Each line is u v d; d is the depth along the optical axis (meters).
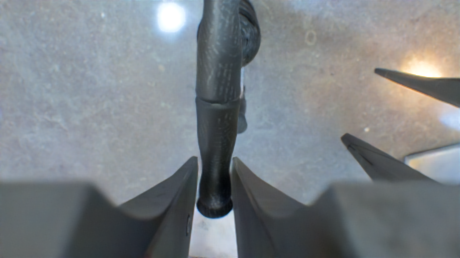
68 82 0.335
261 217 0.072
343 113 0.346
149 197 0.082
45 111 0.351
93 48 0.317
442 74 0.323
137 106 0.346
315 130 0.356
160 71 0.327
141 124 0.357
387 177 0.148
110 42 0.314
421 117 0.346
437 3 0.292
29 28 0.309
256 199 0.082
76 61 0.324
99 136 0.365
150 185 0.397
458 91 0.120
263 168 0.382
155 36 0.311
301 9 0.296
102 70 0.328
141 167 0.385
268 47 0.314
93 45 0.316
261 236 0.067
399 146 0.364
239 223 0.111
